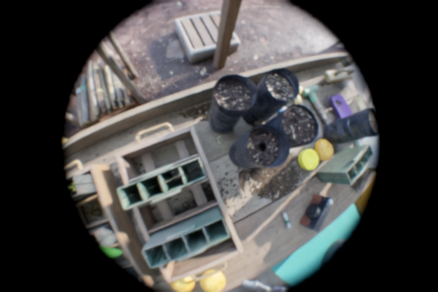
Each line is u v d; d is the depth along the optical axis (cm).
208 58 115.1
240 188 41.6
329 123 46.9
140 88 104.0
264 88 28.7
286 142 26.6
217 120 33.1
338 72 44.3
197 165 38.8
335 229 59.5
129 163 34.5
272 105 30.3
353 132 37.1
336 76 46.6
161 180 26.5
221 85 28.6
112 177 35.9
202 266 30.0
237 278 37.0
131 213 36.0
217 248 35.5
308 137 27.1
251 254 38.8
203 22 112.3
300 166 45.1
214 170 41.3
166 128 41.2
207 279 33.2
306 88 48.1
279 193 43.0
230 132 43.8
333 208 45.1
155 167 37.8
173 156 40.2
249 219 40.4
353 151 41.6
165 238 25.7
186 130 34.4
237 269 37.5
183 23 106.0
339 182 38.0
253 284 26.2
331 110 51.6
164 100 35.3
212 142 42.5
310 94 48.4
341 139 42.0
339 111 51.5
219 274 34.7
